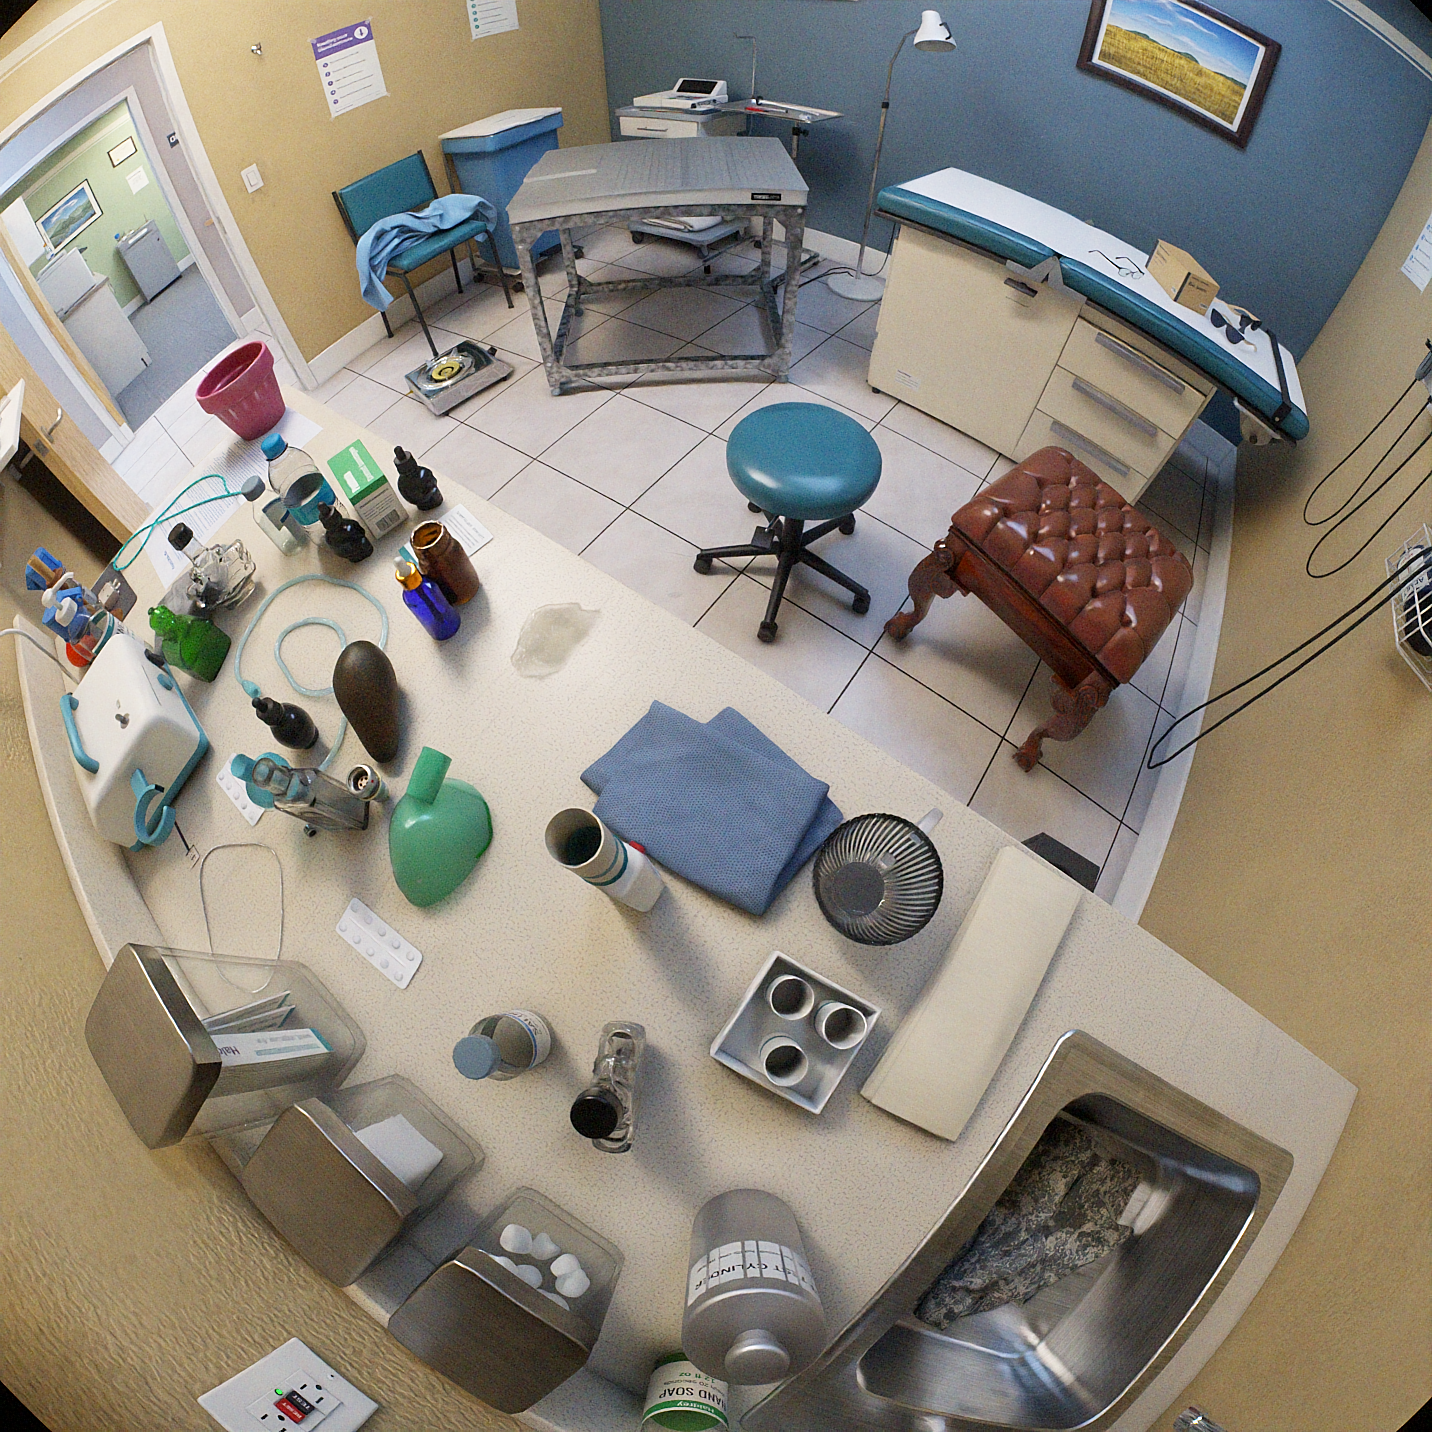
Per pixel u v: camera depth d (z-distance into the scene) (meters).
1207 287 1.047
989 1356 0.373
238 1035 0.298
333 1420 0.107
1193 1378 0.202
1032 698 1.534
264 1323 0.152
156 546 0.626
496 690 0.532
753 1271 0.237
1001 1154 0.368
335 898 0.451
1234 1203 0.332
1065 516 1.082
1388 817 0.527
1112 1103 0.394
